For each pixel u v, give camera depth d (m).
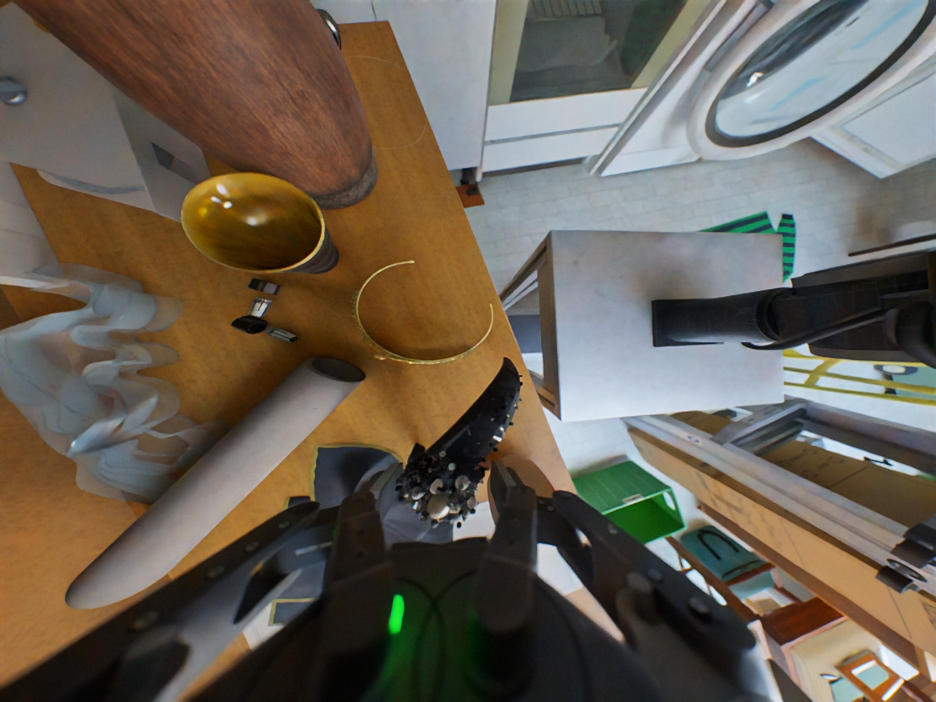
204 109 0.100
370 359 0.198
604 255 0.233
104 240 0.171
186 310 0.179
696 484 0.802
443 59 0.477
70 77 0.133
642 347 0.242
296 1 0.093
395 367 0.201
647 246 0.239
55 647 0.146
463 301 0.206
